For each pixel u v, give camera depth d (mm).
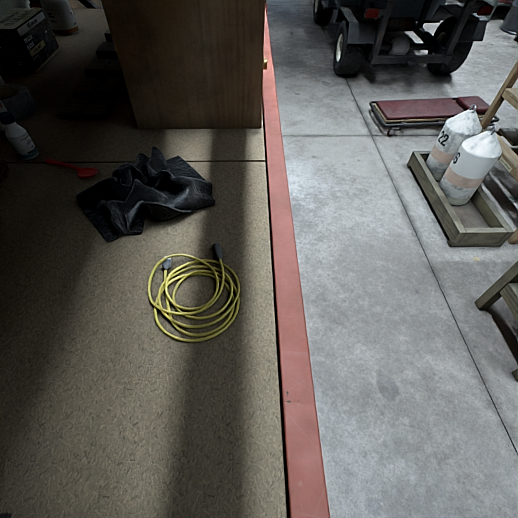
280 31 4197
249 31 645
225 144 762
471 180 1840
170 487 345
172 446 369
